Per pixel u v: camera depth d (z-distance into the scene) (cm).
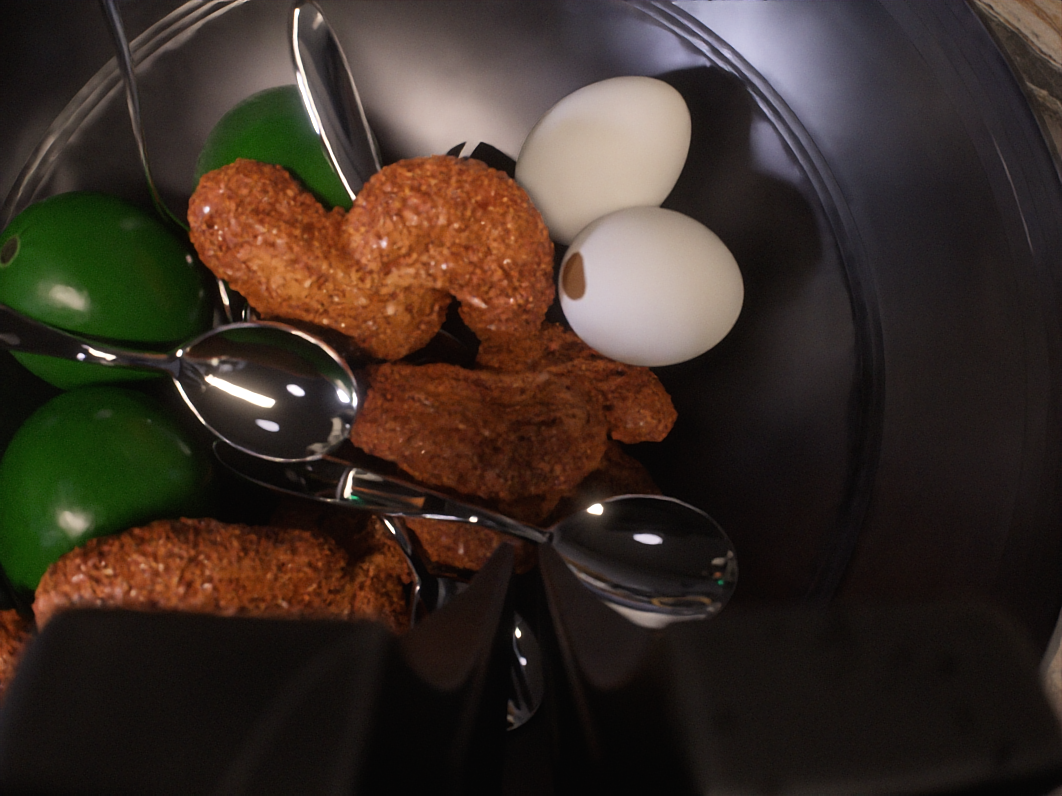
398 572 18.4
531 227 15.9
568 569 11.7
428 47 21.0
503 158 20.2
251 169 14.9
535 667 18.0
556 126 17.8
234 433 15.8
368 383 16.7
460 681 6.2
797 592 16.7
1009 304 14.0
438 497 16.1
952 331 15.4
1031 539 12.3
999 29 25.4
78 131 18.1
